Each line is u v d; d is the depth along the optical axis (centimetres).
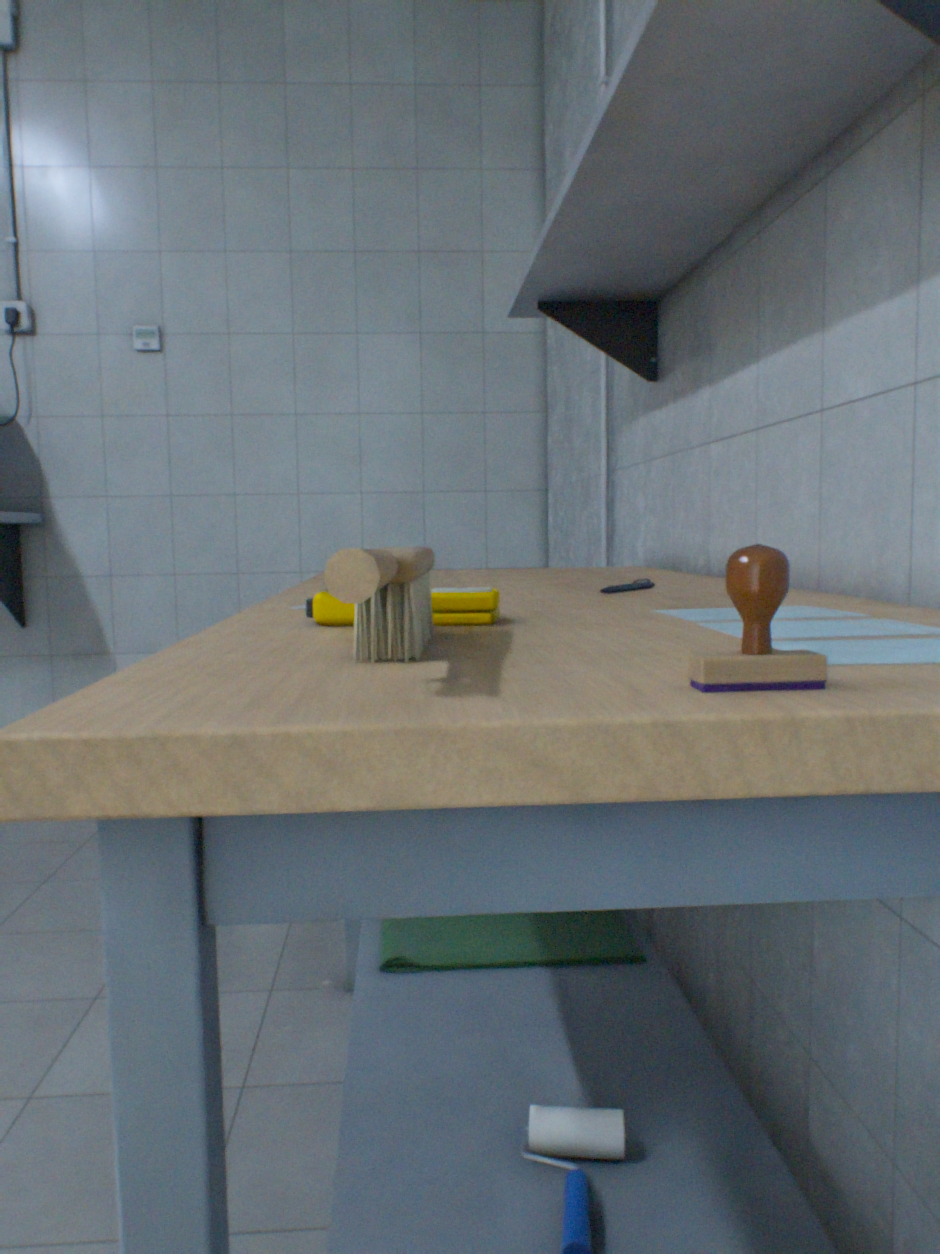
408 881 42.6
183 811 37.7
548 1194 99.5
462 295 309.3
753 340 128.7
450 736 38.0
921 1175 90.5
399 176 304.7
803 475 113.6
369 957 155.7
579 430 256.7
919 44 83.3
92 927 219.7
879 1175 98.7
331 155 302.8
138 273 302.6
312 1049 166.2
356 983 146.8
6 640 310.8
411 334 309.5
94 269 301.7
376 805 38.1
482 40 302.3
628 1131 109.7
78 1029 174.3
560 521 291.2
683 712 39.1
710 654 44.4
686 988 167.4
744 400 132.6
